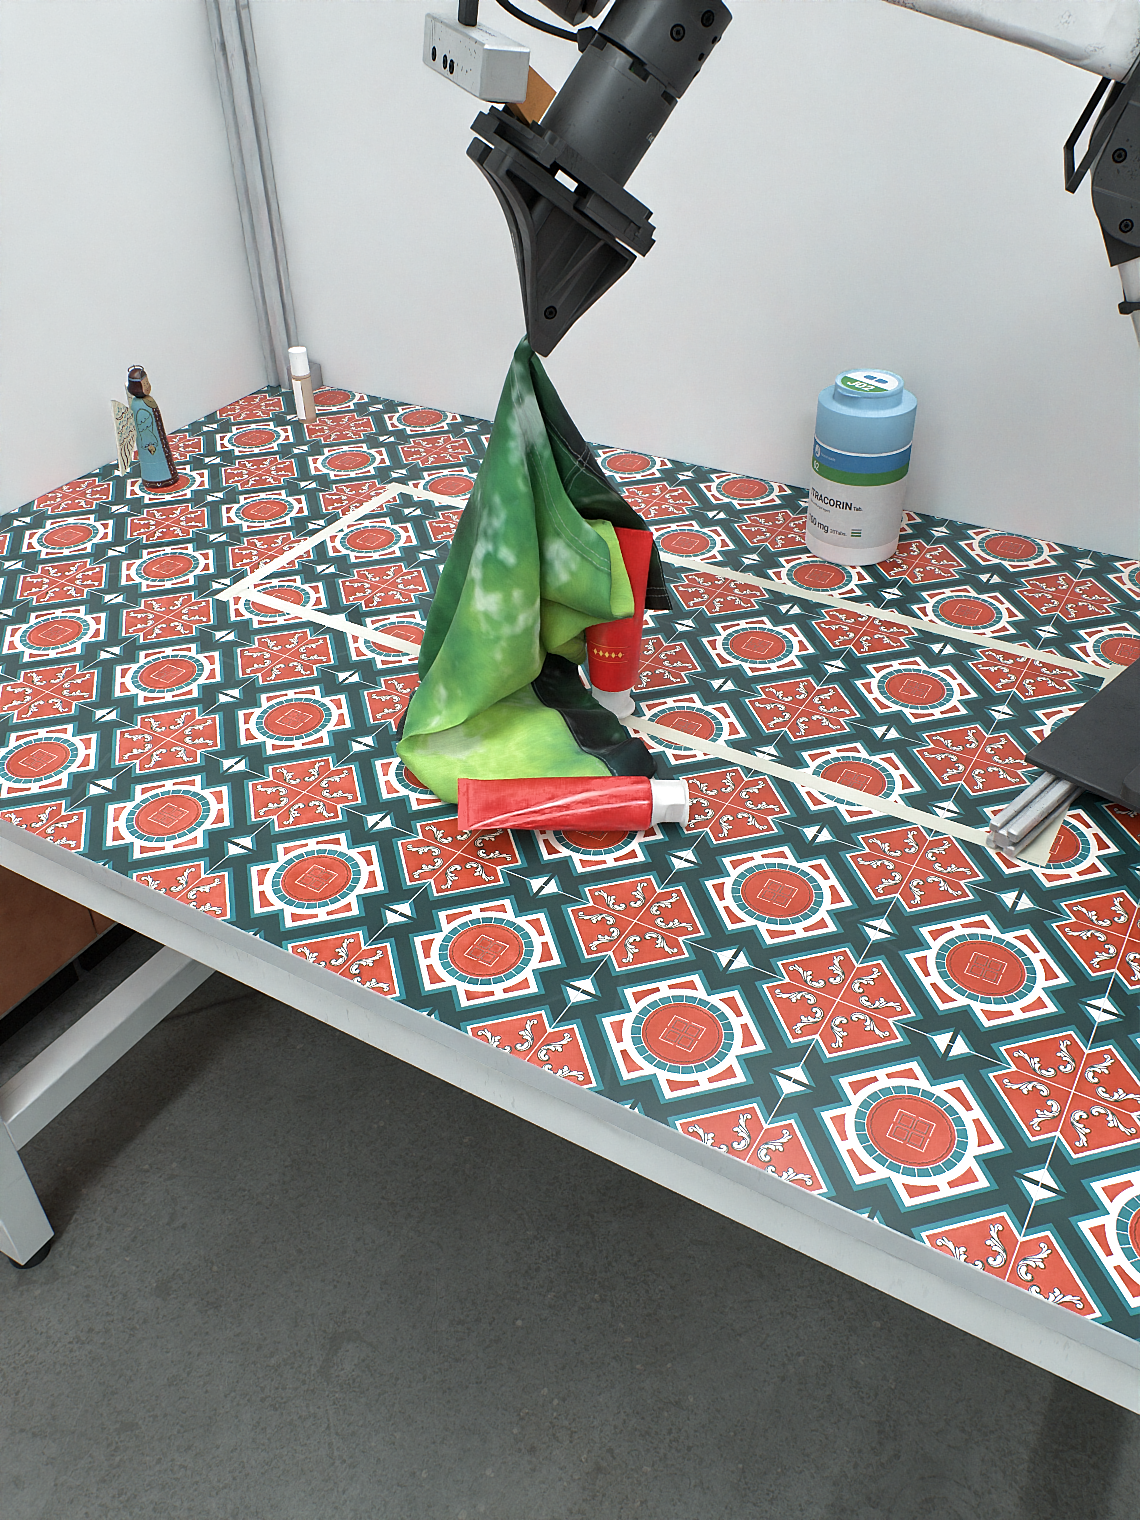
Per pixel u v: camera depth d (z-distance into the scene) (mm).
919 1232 597
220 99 1312
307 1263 1495
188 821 853
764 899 780
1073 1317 566
